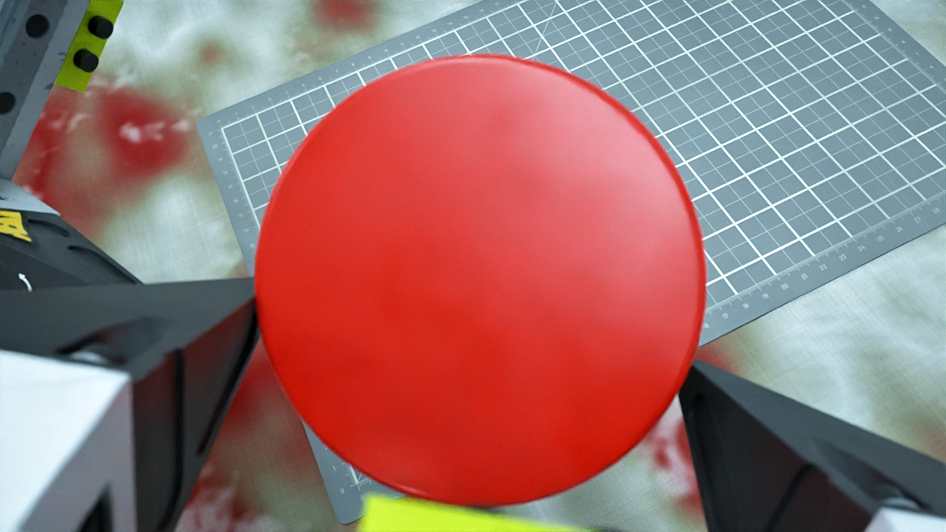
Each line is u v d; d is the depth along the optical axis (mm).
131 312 99
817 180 426
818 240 407
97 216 473
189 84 522
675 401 374
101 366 77
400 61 507
